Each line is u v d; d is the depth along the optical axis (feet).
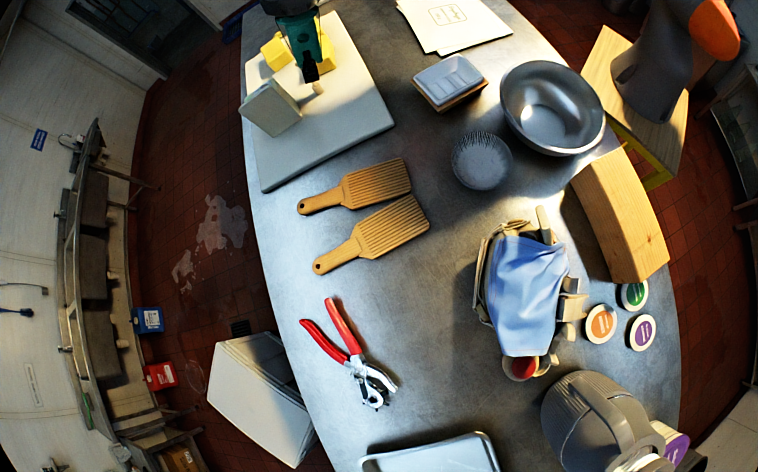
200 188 5.945
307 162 1.735
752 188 1.765
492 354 1.334
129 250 6.259
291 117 1.747
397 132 1.672
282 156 1.801
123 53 5.499
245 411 3.210
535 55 1.513
